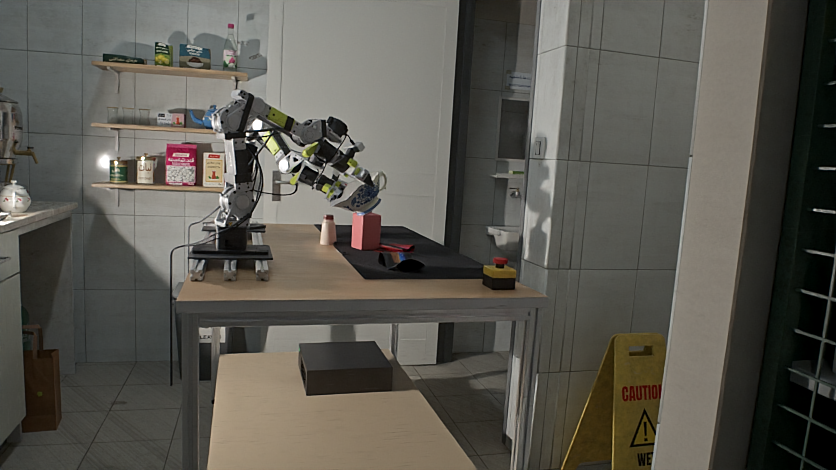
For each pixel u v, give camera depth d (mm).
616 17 2114
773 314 738
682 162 2271
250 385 2396
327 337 3269
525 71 3531
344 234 2495
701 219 811
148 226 3115
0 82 2841
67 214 2807
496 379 3265
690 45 2208
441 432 2081
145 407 2645
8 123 2489
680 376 844
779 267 731
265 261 1627
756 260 746
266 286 1462
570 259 2204
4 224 2015
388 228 2794
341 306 1378
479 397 3000
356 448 1930
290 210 3128
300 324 1368
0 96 2489
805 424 785
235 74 2914
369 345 2670
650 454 2031
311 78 3056
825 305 763
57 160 2958
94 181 3016
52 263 2867
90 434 2361
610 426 2254
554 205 2156
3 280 2058
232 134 1651
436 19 3156
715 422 776
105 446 2276
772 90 716
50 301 2889
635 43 2148
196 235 3184
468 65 3282
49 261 2862
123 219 3078
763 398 749
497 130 3523
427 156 3251
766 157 727
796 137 710
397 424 2125
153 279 3159
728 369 759
